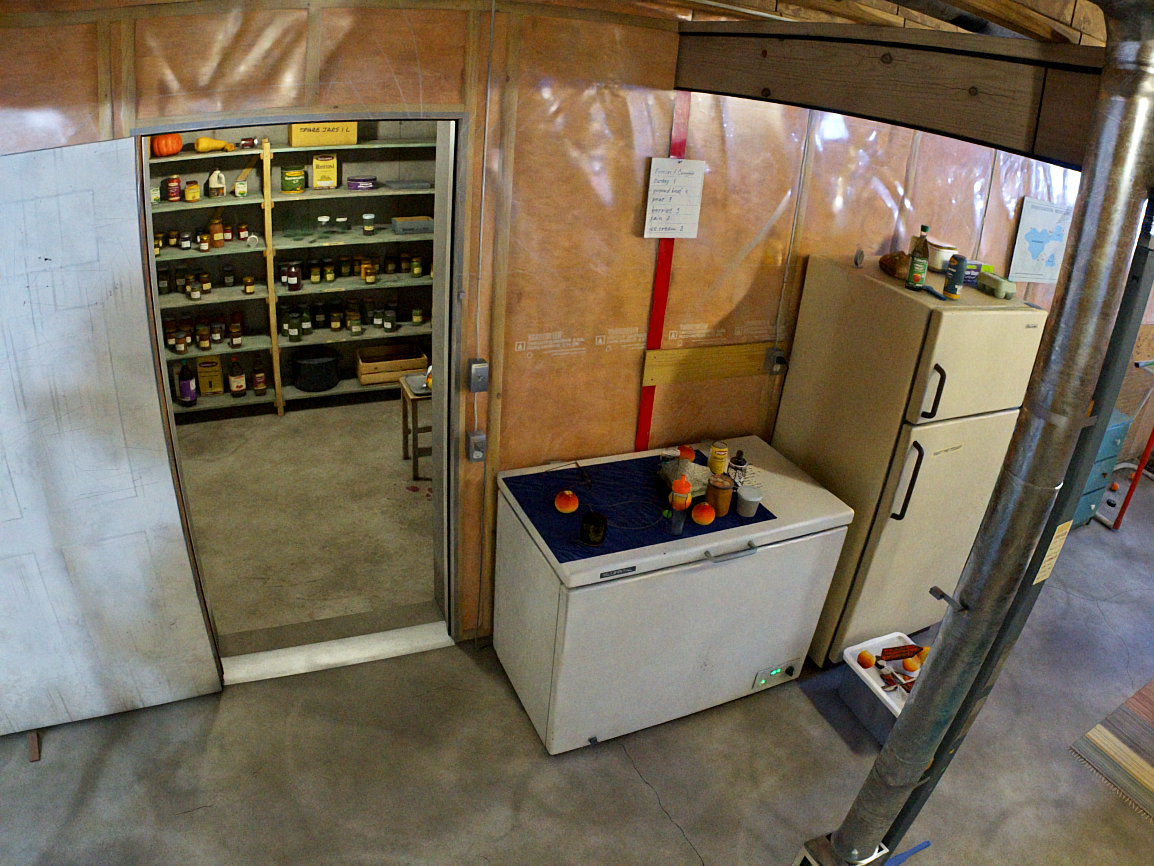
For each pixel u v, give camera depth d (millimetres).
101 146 1707
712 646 2611
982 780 2474
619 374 2817
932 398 2417
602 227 2516
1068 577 3725
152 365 2055
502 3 2028
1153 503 4595
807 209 2820
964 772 2519
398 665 2942
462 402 2604
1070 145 1152
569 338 2657
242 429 4630
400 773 2459
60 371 1904
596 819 2353
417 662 2969
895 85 1527
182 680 2562
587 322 2655
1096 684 2926
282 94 1932
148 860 1955
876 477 2635
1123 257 1015
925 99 1457
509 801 2397
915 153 2890
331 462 4349
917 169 2947
